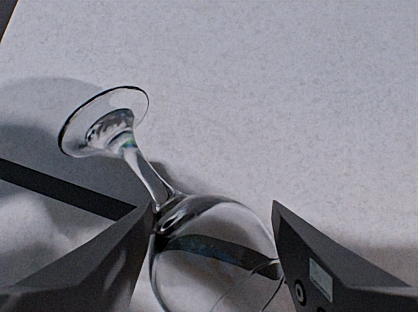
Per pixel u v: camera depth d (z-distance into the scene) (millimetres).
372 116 159
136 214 109
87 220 165
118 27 177
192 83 169
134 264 103
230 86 167
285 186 159
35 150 172
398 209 153
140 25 176
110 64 175
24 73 178
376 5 166
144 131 168
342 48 164
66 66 177
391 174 155
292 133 162
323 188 157
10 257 167
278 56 167
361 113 160
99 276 79
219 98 167
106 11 179
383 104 159
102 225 164
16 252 167
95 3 180
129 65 174
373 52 163
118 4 178
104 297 82
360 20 165
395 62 161
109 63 175
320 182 157
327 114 161
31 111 175
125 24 177
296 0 170
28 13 183
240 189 160
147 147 167
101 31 177
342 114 160
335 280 72
